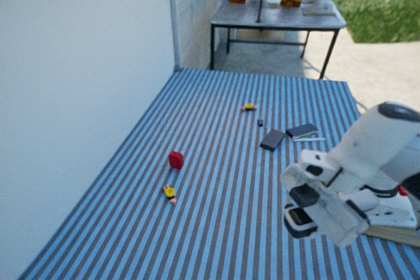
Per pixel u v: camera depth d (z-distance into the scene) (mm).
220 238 892
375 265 827
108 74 1099
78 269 821
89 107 1005
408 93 3075
